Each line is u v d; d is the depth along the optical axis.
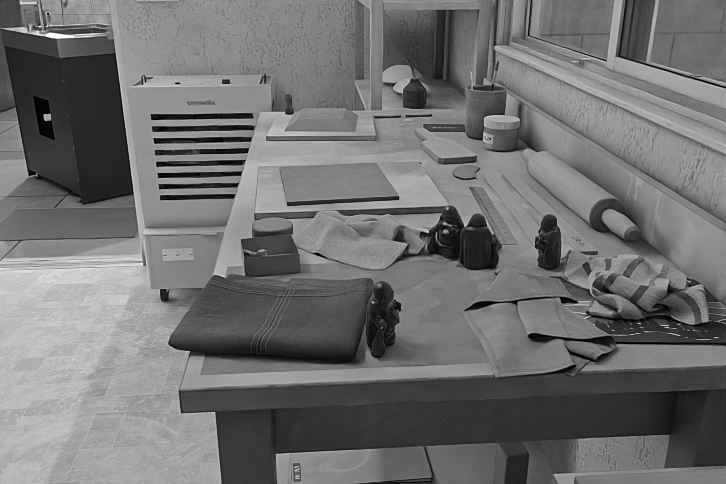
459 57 2.581
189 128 2.947
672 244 1.022
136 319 2.735
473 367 0.761
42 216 3.842
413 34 2.935
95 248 3.416
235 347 0.775
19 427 2.104
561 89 1.557
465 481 1.500
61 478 1.896
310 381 0.736
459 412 0.868
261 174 1.411
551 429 0.888
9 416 2.155
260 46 2.905
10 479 1.894
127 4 2.808
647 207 1.094
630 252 1.063
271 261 0.977
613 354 0.787
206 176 2.827
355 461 1.553
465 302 0.906
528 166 1.400
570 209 1.248
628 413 0.888
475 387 0.749
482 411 0.870
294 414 0.851
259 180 1.372
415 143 1.706
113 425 2.110
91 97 3.887
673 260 1.021
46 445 2.025
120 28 2.839
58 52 3.709
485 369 0.758
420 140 1.735
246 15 2.857
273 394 0.733
